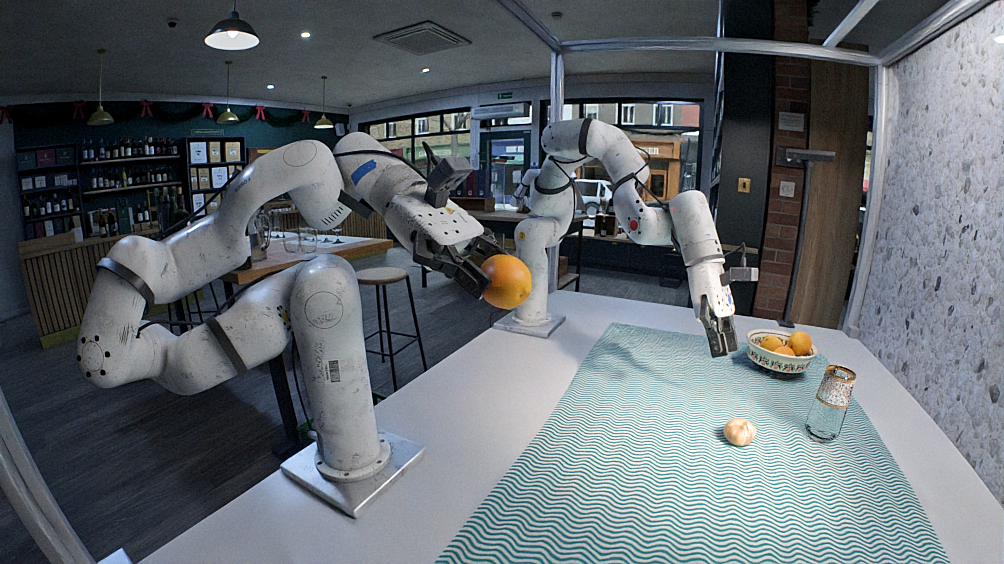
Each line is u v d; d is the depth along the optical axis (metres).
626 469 0.590
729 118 1.996
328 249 1.581
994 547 0.277
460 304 3.898
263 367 2.422
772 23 1.773
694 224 0.666
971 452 0.454
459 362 0.969
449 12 3.281
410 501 0.518
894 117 0.859
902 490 0.444
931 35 0.576
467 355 1.010
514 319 1.198
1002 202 0.432
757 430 0.665
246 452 1.577
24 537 0.743
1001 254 0.440
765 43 1.019
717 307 0.628
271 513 0.459
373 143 0.501
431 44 4.110
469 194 4.277
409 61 4.811
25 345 2.272
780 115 1.847
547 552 0.438
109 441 1.427
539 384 0.869
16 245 2.883
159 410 1.775
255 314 0.440
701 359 0.984
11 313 2.888
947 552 0.308
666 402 0.785
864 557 0.351
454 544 0.447
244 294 0.487
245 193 0.401
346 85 5.791
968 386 0.506
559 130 0.876
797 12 1.613
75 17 1.690
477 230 0.502
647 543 0.443
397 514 0.491
